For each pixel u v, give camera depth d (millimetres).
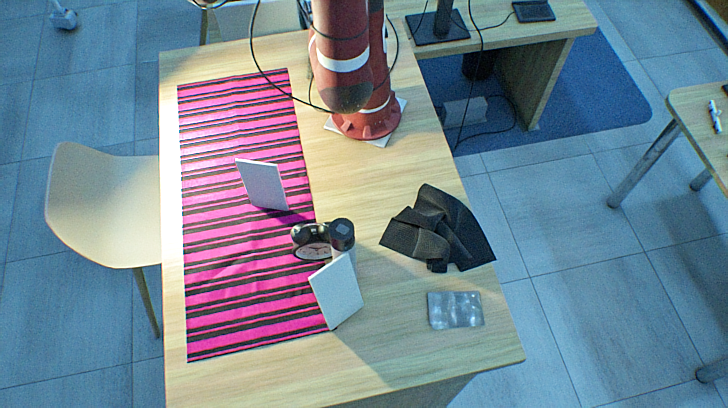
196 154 1436
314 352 1162
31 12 3184
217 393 1112
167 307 1210
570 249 2387
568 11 2133
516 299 2258
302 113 1518
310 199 1366
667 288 2293
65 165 1565
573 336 2176
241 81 1579
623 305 2250
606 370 2104
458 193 1383
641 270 2337
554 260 2357
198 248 1288
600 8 3269
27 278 2273
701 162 2655
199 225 1321
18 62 2959
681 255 2378
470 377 1330
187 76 1589
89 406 2003
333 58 983
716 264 2356
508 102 2844
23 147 2644
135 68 2940
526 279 2307
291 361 1150
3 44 3035
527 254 2371
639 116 2808
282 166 1419
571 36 2109
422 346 1172
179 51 1645
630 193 2550
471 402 2035
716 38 3148
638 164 2217
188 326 1186
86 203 1620
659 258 2369
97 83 2878
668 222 2468
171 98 1542
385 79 1348
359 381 1130
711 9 3141
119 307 2213
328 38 942
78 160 1630
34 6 3214
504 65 2874
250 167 1187
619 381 2082
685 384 2077
